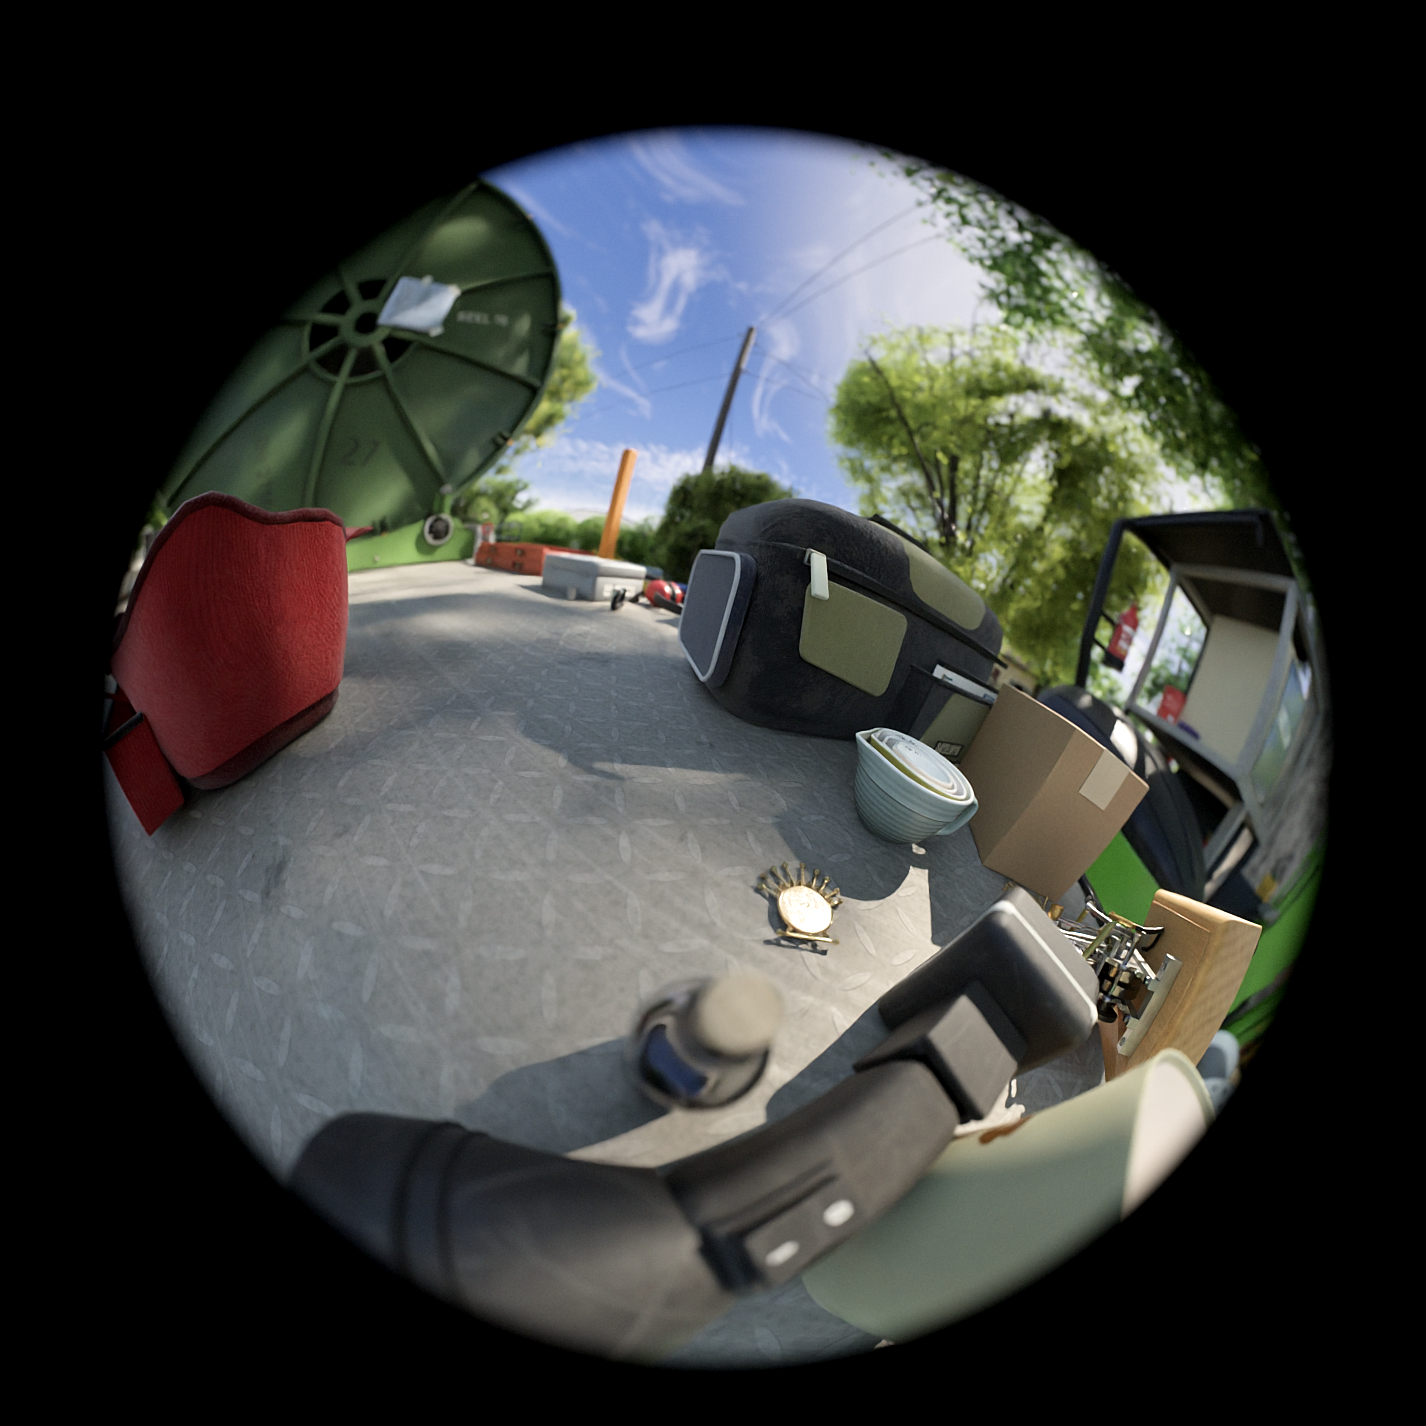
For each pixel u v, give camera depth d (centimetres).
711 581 37.7
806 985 14.3
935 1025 7.1
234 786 7.2
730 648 33.4
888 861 24.4
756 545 30.8
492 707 27.8
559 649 45.2
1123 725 60.6
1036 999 6.3
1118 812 17.2
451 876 13.5
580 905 15.2
